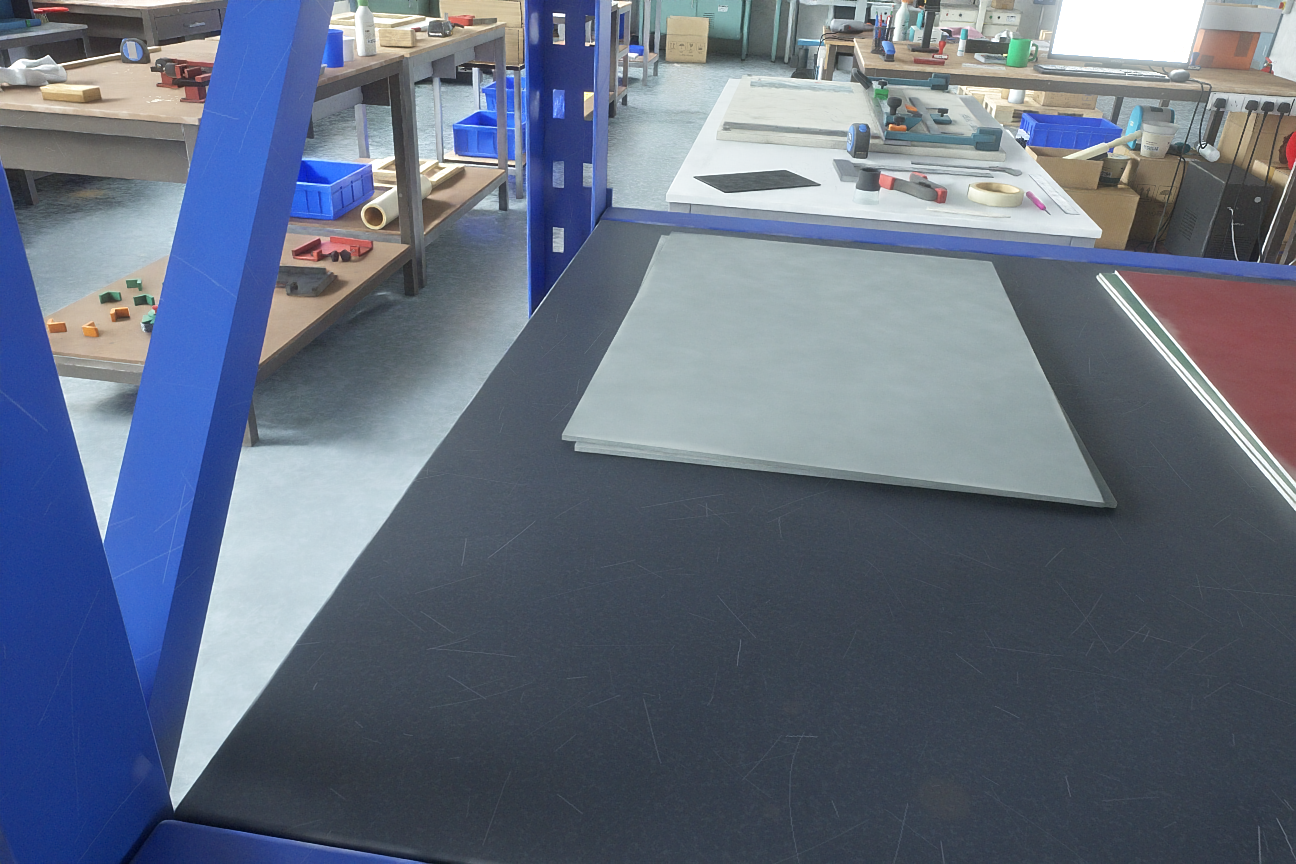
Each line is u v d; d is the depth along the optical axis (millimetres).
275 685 264
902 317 526
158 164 2271
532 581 310
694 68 9588
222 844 218
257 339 273
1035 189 1874
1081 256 658
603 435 390
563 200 720
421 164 4470
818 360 468
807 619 300
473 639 284
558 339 488
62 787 192
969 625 301
